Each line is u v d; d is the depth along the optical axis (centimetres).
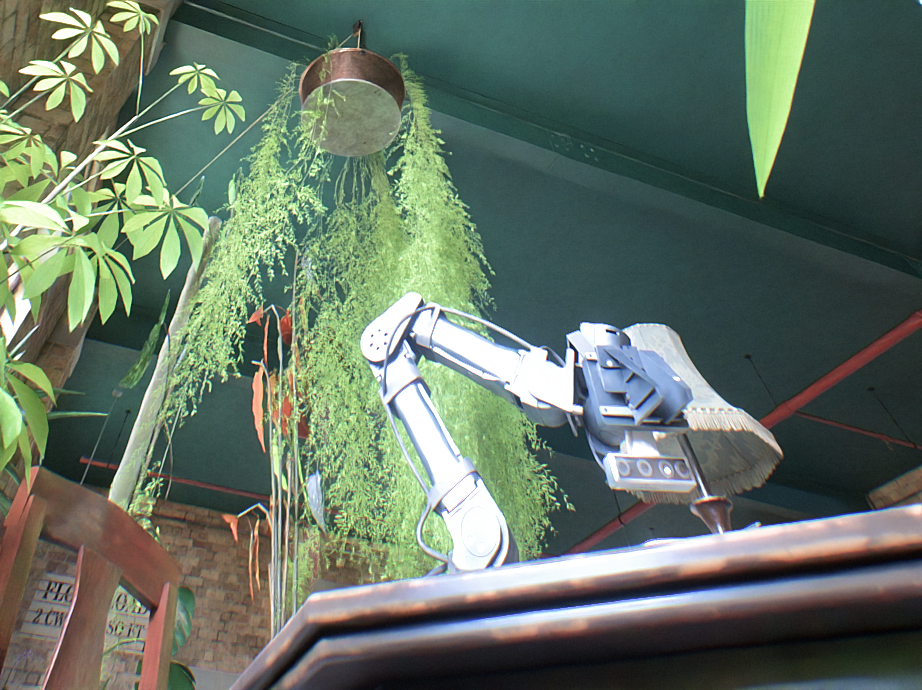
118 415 566.5
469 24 336.5
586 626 31.2
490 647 32.7
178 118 376.6
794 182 393.1
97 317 464.0
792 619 29.5
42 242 70.5
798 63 26.5
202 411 559.4
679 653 32.2
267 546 656.9
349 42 344.5
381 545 700.4
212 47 305.9
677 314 468.0
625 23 333.9
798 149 378.4
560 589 32.2
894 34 333.7
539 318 474.5
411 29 339.0
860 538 28.9
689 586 31.0
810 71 347.7
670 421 58.5
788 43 26.3
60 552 588.0
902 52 339.7
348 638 35.0
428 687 35.3
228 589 613.6
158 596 92.1
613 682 32.4
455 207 224.7
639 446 60.2
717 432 203.7
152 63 298.5
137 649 553.1
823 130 370.1
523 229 422.0
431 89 357.1
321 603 36.2
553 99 362.4
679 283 448.6
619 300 460.6
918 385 511.0
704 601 30.1
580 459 518.4
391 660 34.2
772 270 438.6
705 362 500.5
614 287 452.7
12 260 188.0
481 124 345.5
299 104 368.7
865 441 560.6
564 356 500.6
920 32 332.7
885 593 27.9
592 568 32.2
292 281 457.6
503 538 60.0
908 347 483.4
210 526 650.3
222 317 146.7
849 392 518.8
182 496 652.4
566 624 31.6
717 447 202.4
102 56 79.0
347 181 401.7
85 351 512.6
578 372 72.7
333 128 253.2
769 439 180.5
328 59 237.3
